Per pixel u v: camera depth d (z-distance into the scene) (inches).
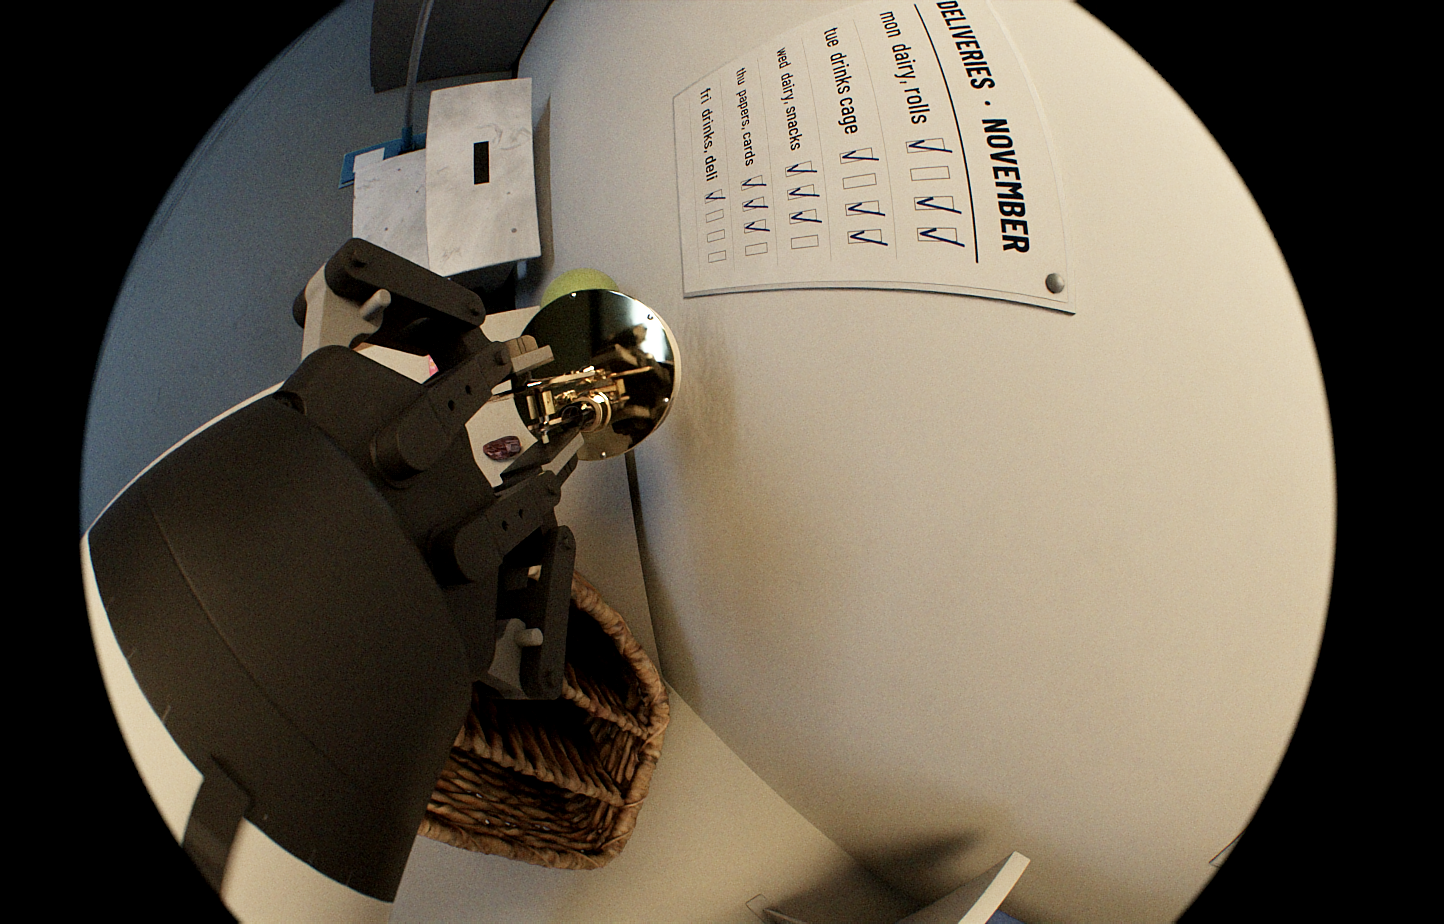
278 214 15.88
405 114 16.55
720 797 19.36
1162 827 2.43
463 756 12.76
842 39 4.49
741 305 11.41
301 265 21.22
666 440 17.56
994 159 4.14
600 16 9.95
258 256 16.51
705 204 10.82
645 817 18.21
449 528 3.28
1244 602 2.04
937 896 9.90
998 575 7.32
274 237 17.01
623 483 20.00
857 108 5.63
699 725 24.37
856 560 10.81
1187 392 2.94
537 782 16.08
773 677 16.03
